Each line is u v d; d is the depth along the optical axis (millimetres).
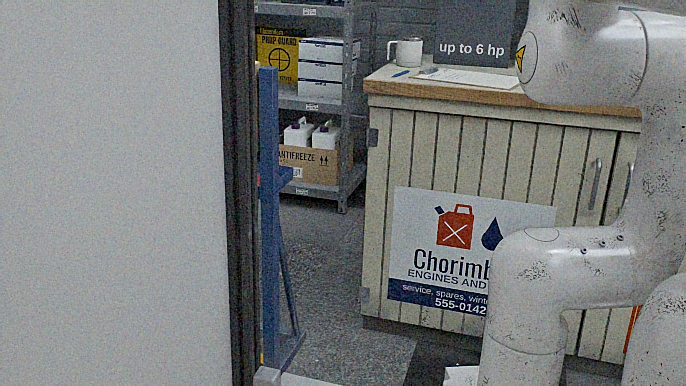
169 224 626
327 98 3152
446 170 1918
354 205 3350
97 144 503
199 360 732
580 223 1850
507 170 1862
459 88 1789
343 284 2538
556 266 554
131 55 530
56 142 458
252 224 762
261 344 2130
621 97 507
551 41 485
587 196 1817
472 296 2034
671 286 447
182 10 597
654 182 556
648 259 561
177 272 655
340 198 3203
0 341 432
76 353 513
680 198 540
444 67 2108
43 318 470
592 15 482
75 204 487
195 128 651
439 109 1843
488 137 1846
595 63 484
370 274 2122
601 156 1768
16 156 423
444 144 1893
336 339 2172
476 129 1848
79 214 493
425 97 1827
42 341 472
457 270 2019
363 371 2009
